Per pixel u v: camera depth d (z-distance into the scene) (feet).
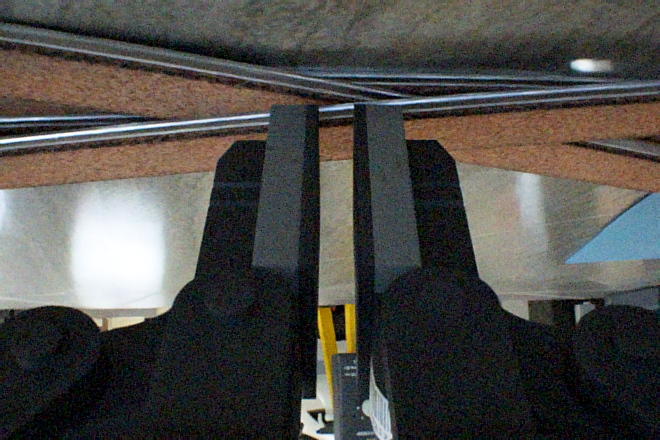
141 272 1.094
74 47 0.346
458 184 0.346
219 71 0.375
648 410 0.228
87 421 0.248
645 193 0.728
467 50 0.389
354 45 0.379
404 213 0.307
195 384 0.238
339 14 0.345
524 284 1.450
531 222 0.848
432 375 0.240
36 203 0.667
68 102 0.386
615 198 0.744
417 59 0.398
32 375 0.241
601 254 1.086
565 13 0.350
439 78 0.417
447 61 0.402
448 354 0.247
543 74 0.424
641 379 0.238
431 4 0.339
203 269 0.303
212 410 0.231
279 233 0.299
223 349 0.249
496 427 0.225
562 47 0.388
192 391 0.236
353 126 0.388
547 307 13.342
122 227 0.783
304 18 0.348
